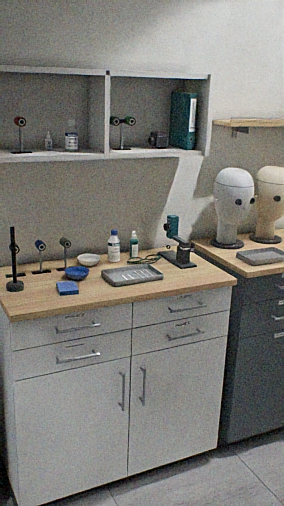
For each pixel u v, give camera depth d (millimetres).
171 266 2127
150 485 2188
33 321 1716
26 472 1887
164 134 2078
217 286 1995
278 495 2166
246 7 2193
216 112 2282
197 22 2115
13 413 1823
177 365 2053
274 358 2296
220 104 2279
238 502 2122
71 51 1929
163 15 2043
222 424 2346
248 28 2227
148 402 2045
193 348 2064
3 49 1823
